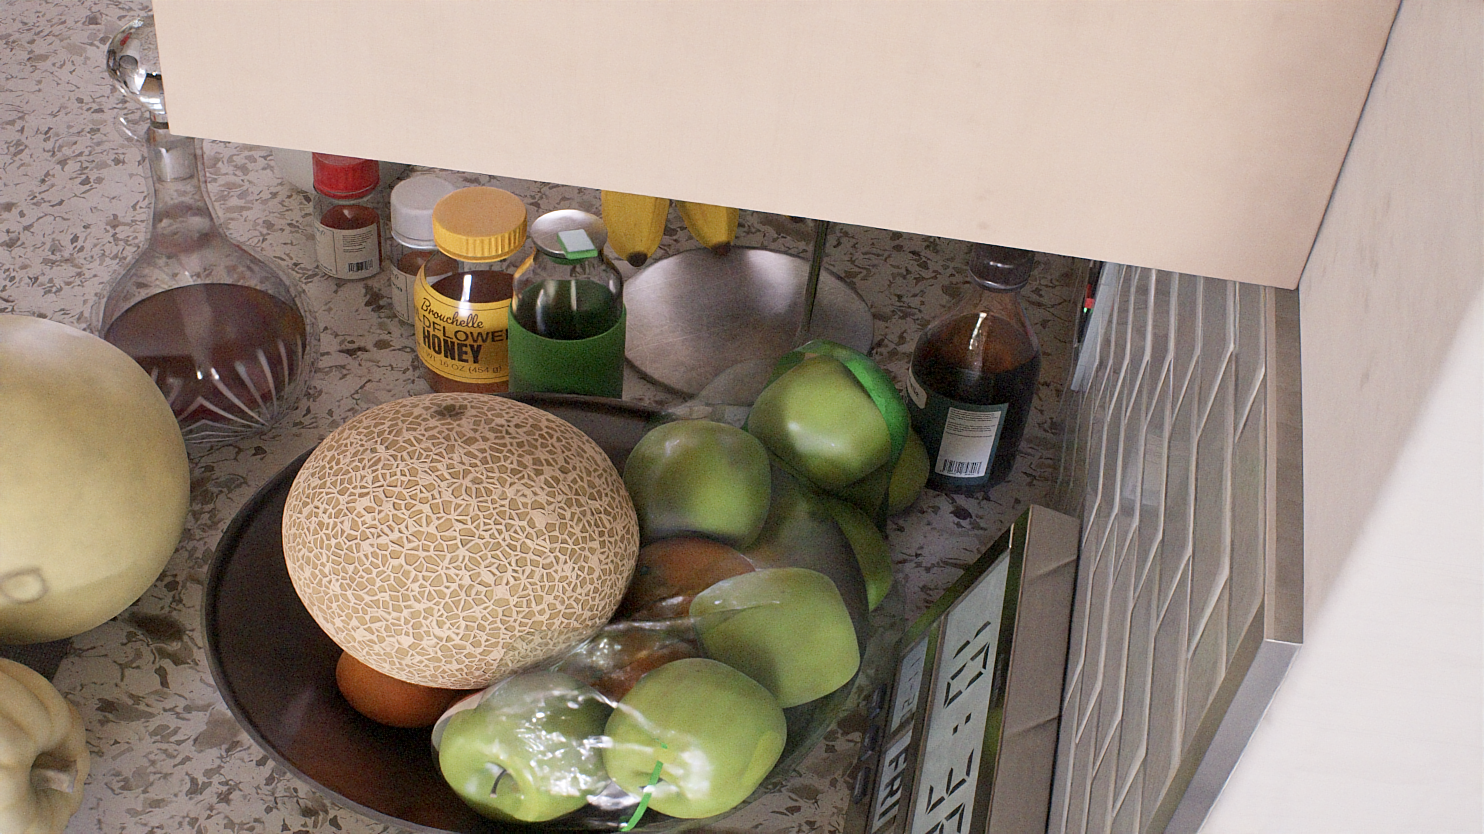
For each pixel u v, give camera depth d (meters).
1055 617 0.941
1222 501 0.602
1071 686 0.889
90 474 0.981
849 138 0.578
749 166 0.592
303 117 0.603
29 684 0.954
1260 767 0.532
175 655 1.087
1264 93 0.541
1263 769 0.532
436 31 0.570
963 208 0.591
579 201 1.399
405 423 0.941
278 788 1.028
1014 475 1.231
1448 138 0.443
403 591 0.911
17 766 0.916
